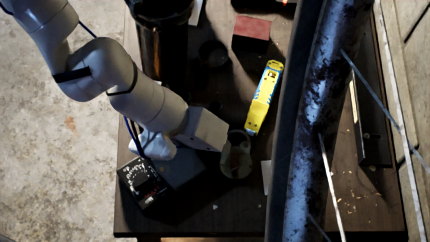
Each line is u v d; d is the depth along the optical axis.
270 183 0.407
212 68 1.184
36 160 1.938
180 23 0.943
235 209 1.079
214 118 0.947
